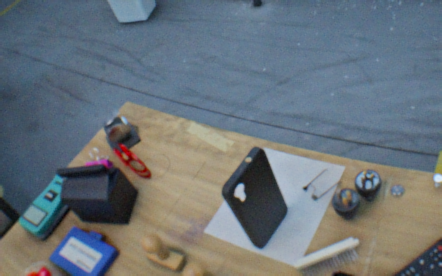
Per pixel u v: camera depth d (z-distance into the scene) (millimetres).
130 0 2959
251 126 1921
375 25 2346
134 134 822
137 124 856
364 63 2100
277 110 1972
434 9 2325
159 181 708
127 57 2691
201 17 2905
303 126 1843
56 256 577
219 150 746
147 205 664
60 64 2821
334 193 609
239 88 2175
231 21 2764
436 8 2328
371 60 2105
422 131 1634
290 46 2380
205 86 2254
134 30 2981
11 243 629
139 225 629
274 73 2212
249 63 2338
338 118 1831
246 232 517
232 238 578
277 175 667
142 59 2629
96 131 2120
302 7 2700
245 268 529
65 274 561
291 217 589
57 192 683
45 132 2194
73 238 604
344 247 510
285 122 1892
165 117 857
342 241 533
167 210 648
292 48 2360
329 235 547
